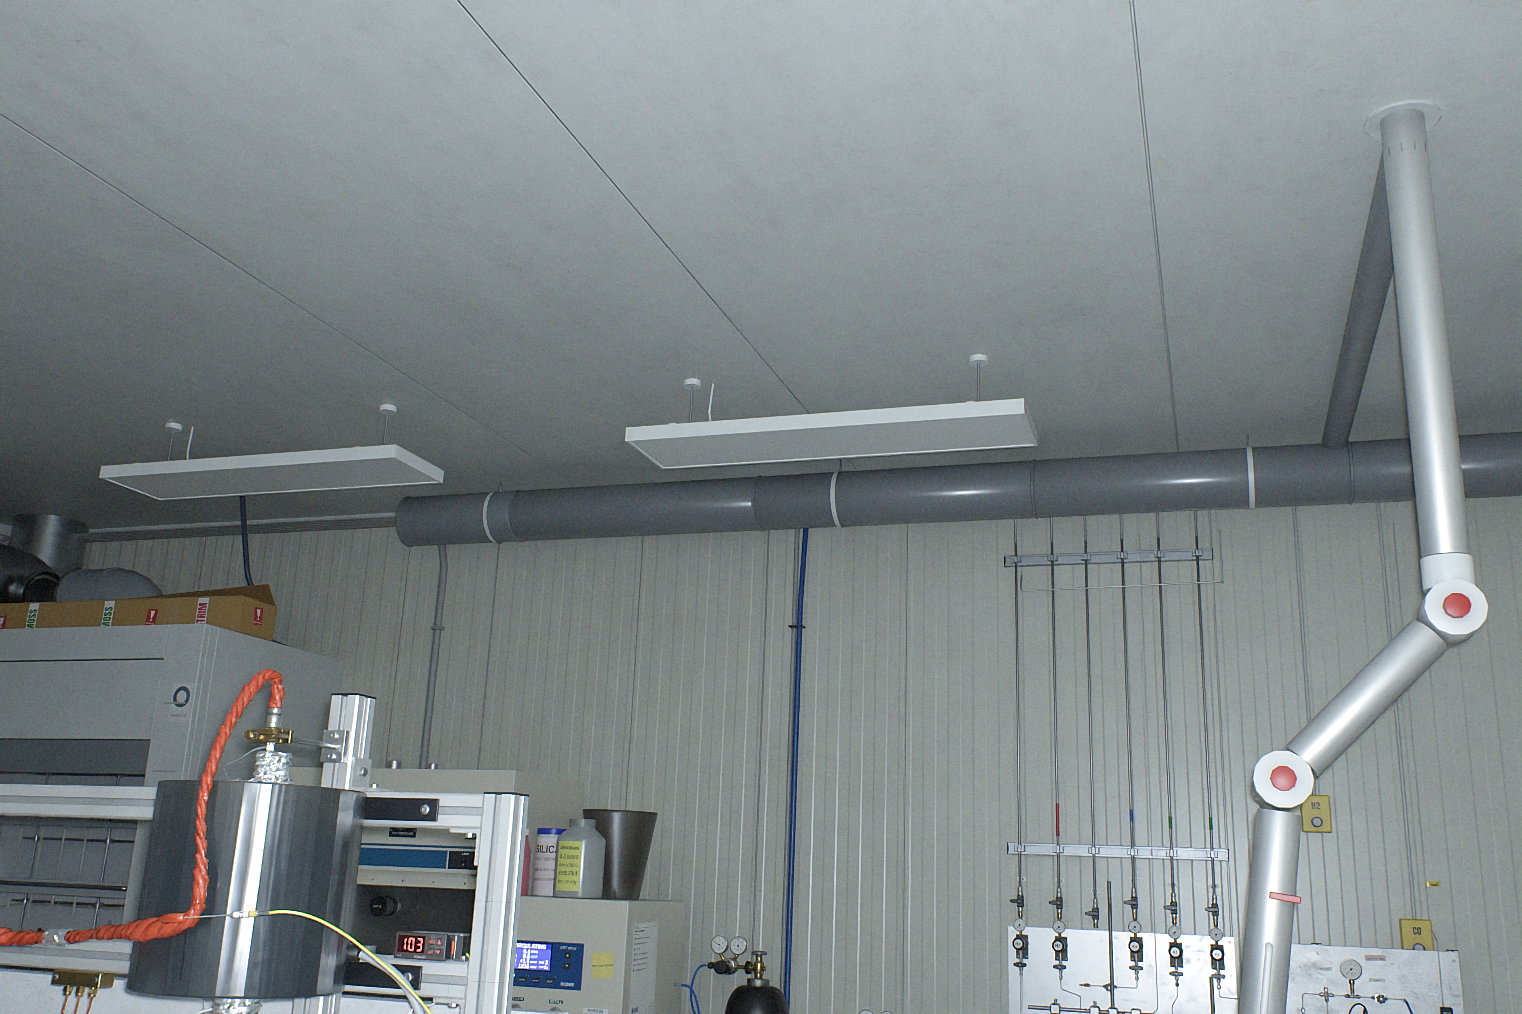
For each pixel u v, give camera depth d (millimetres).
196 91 2742
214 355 4171
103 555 6427
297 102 2766
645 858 4717
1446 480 2425
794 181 2996
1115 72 2552
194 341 4065
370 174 3042
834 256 3345
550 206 3154
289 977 1588
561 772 5371
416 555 5864
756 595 5309
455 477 5360
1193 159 2840
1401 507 4639
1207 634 4729
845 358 3988
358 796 1717
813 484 4843
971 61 2537
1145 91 2608
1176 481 4433
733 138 2833
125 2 2465
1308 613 4642
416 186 3087
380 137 2886
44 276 3651
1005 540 5050
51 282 3687
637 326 3819
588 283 3555
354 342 4021
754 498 4898
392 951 5323
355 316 3831
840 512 4806
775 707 5161
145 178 3101
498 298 3671
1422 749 4418
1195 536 4795
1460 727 4400
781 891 4963
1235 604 4727
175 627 5085
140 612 5399
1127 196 3001
